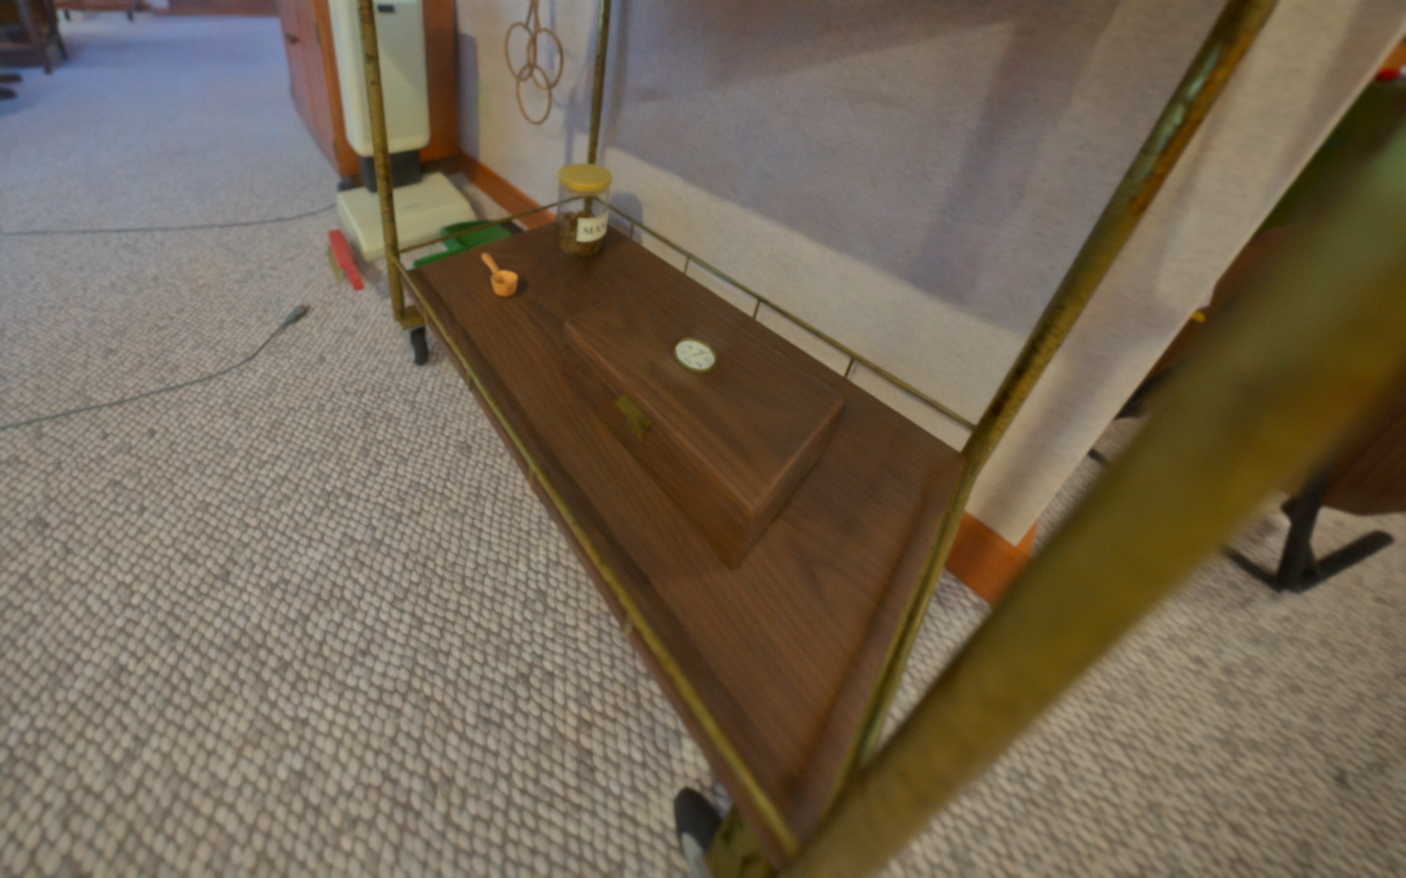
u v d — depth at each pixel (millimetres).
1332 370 86
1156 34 377
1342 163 86
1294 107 335
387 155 657
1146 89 387
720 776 295
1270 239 565
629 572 386
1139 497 110
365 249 1066
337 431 686
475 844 370
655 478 454
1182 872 381
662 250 891
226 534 555
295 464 637
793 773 292
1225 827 404
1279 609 560
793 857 243
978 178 487
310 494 603
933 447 516
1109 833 397
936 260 532
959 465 498
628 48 858
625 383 464
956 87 487
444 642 479
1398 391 496
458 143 1600
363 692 442
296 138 1791
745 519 367
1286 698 486
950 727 156
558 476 456
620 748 421
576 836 376
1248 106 350
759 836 274
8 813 368
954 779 159
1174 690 485
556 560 554
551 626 497
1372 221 80
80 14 4441
